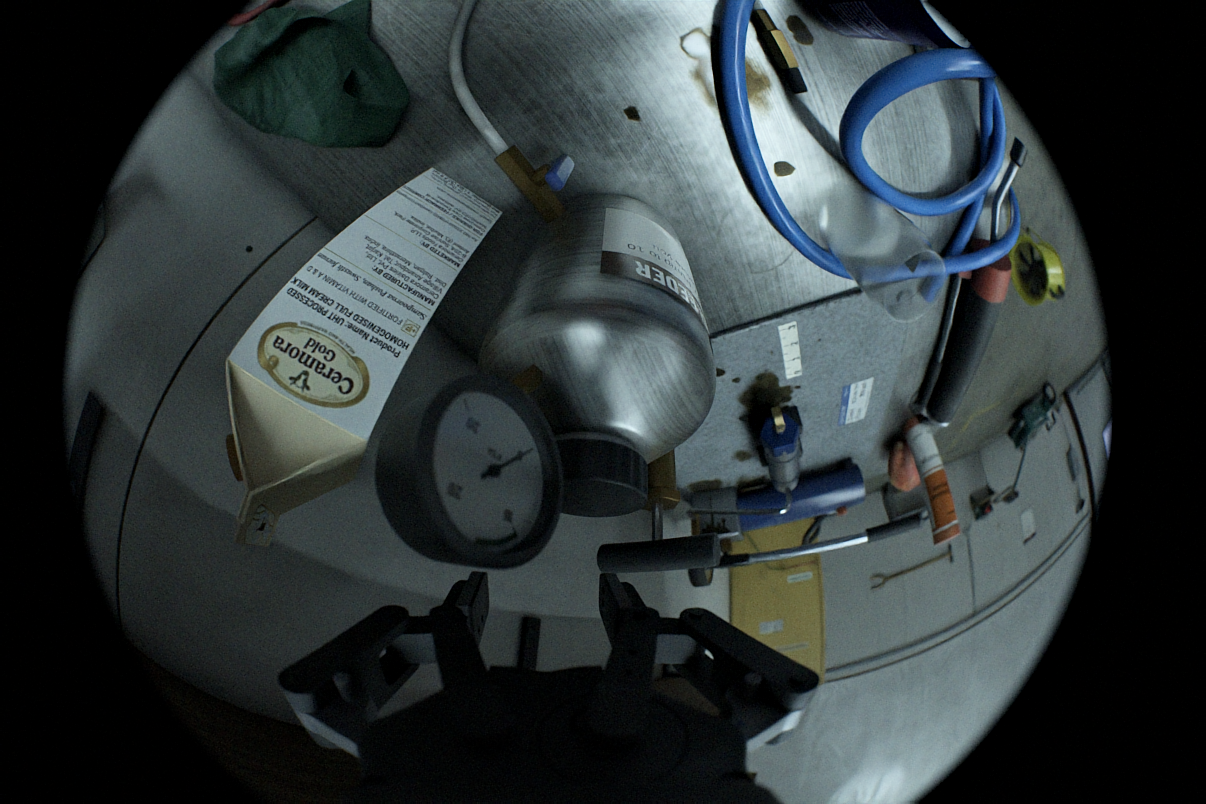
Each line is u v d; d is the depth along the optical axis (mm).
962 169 90
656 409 140
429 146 180
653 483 214
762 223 215
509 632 297
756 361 331
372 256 135
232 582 100
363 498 222
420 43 106
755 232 222
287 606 131
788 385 356
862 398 358
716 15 87
